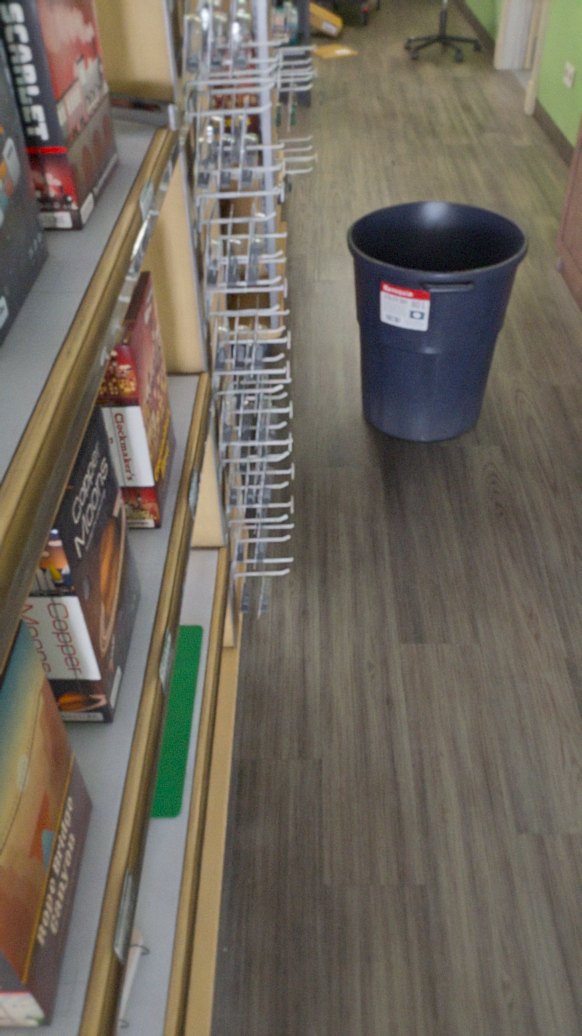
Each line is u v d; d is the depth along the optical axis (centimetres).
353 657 187.4
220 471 152.1
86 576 72.0
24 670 57.1
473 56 596.0
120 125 96.5
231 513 175.1
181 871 108.5
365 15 670.0
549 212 377.3
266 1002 134.5
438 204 240.9
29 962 56.8
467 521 220.9
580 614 195.2
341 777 164.8
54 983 62.2
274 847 154.2
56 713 64.2
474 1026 131.1
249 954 140.2
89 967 64.3
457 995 134.6
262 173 245.0
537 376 273.7
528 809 158.6
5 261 59.2
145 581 95.6
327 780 164.3
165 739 123.3
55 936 62.7
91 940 65.8
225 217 274.8
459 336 220.4
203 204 131.3
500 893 146.7
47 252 69.1
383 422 248.1
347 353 288.1
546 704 176.5
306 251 352.4
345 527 220.4
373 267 212.7
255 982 136.8
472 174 416.5
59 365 55.8
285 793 162.4
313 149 451.8
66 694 78.2
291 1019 132.6
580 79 402.6
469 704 177.0
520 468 237.3
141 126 96.0
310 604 199.9
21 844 55.7
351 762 167.2
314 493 231.3
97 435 75.6
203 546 155.5
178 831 112.7
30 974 56.9
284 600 201.1
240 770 166.5
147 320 95.5
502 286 216.2
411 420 241.9
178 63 109.3
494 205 385.2
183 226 114.6
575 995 134.1
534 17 542.5
